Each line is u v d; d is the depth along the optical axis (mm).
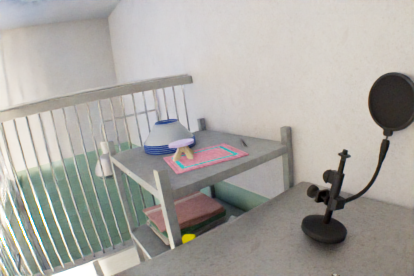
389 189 636
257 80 979
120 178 1118
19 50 1974
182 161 863
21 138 2083
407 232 494
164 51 1546
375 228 544
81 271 1106
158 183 636
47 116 2205
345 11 621
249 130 1089
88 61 2365
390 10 519
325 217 553
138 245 1196
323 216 594
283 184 996
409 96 513
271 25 851
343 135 733
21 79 2024
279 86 898
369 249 481
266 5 842
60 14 1943
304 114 838
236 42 1018
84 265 1110
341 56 674
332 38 681
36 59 2078
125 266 1239
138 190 2821
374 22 564
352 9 602
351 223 589
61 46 2194
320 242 547
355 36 621
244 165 780
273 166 1020
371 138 657
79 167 2431
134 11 1802
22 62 2007
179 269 537
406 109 523
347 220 605
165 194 640
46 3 1613
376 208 623
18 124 2055
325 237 512
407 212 565
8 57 1925
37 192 2207
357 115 679
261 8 864
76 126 2376
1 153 1951
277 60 874
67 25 2193
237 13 968
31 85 2085
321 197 575
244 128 1113
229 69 1097
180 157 911
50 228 2297
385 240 493
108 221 2652
